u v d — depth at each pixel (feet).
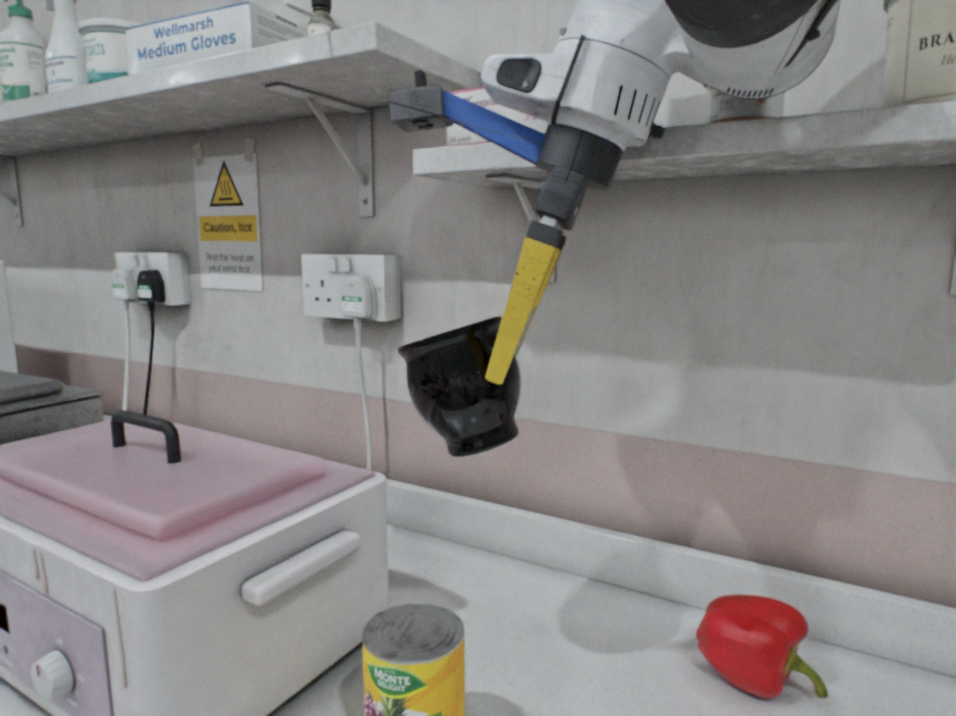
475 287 2.631
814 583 2.030
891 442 1.970
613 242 2.315
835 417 2.037
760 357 2.123
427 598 2.291
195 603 1.424
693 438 2.272
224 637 1.500
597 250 2.349
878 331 1.945
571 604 2.255
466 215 2.603
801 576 2.069
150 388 3.864
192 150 3.373
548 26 2.320
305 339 3.158
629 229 2.279
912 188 1.852
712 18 1.121
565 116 1.495
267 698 1.633
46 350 4.409
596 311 2.385
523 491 2.653
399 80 2.284
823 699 1.783
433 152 2.030
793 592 2.065
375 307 2.739
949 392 1.878
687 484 2.304
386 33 1.962
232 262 3.336
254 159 3.149
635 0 1.391
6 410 2.479
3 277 3.570
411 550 2.654
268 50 2.142
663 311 2.261
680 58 1.453
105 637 1.420
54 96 2.799
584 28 1.432
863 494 2.026
